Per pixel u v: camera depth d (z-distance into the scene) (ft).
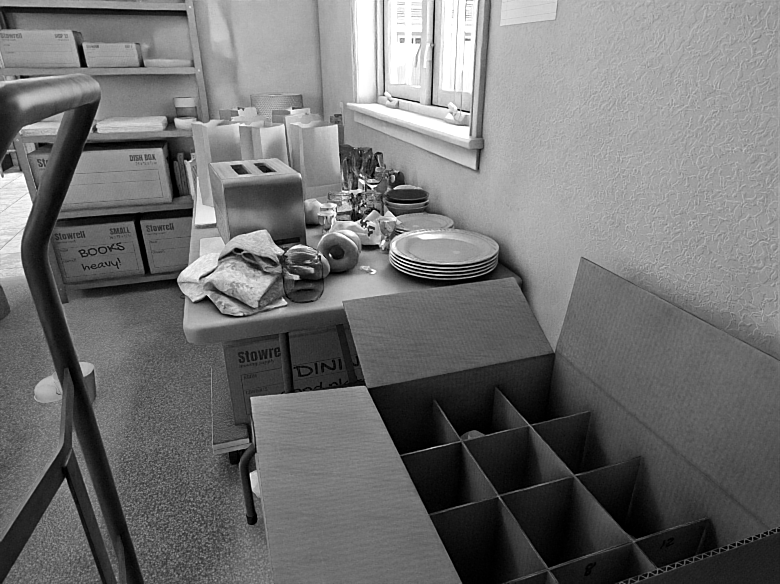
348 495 2.000
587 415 2.791
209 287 3.475
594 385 2.749
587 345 2.797
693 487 2.201
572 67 3.175
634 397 2.489
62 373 2.025
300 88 10.259
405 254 3.956
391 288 3.800
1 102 0.888
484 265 3.859
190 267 3.765
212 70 9.654
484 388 2.989
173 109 9.704
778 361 1.858
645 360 2.425
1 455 5.664
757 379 1.928
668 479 2.332
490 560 2.406
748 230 2.235
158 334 8.160
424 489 2.619
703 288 2.489
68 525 4.808
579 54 3.100
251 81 9.933
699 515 2.190
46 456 5.648
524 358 2.999
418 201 5.182
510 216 4.103
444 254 4.045
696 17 2.336
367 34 7.524
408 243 4.257
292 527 1.836
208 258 3.800
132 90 9.378
